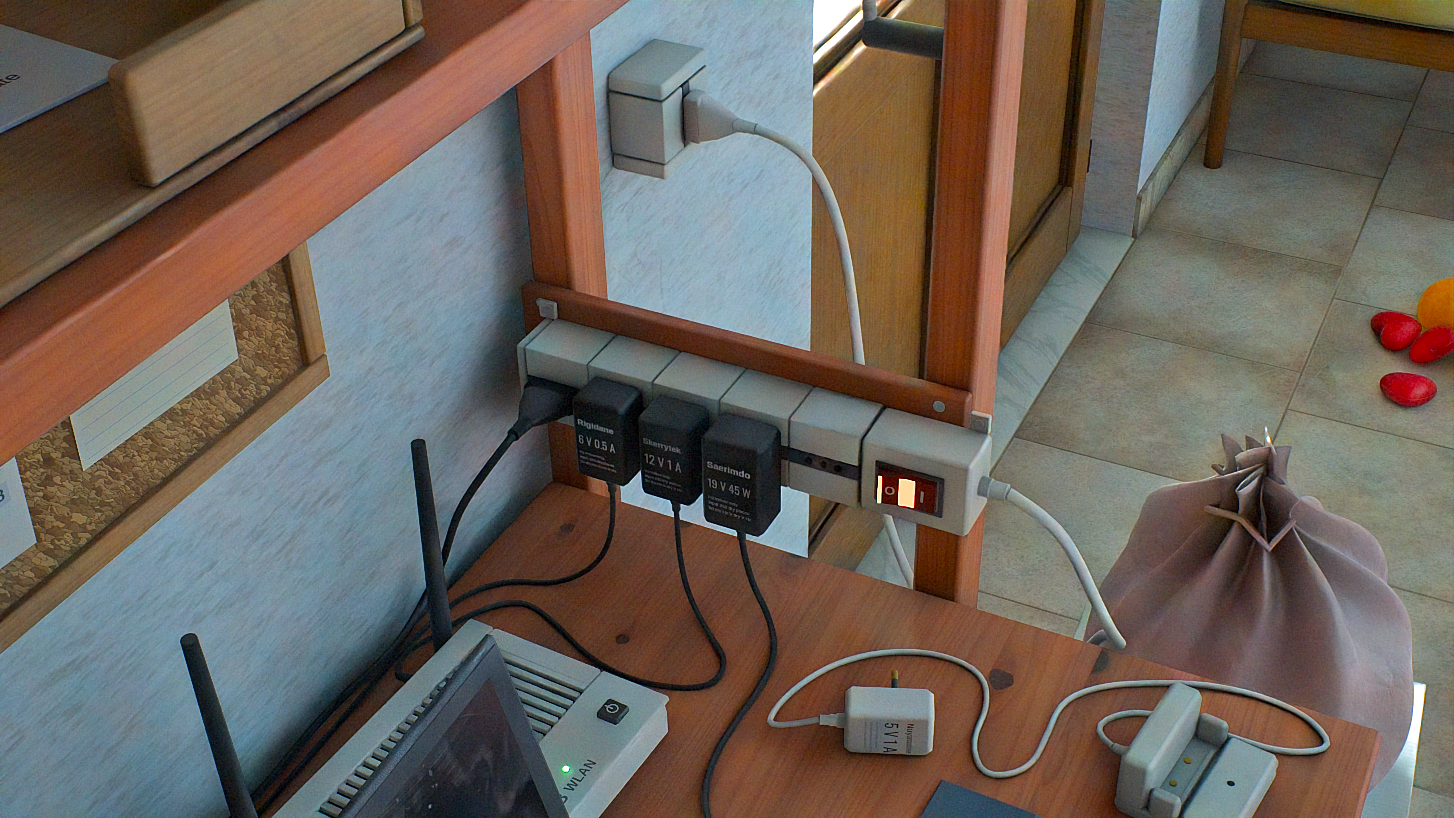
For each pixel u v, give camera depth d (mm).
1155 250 2926
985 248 980
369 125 443
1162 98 2906
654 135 1205
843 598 1125
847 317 2074
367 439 1048
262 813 986
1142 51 2776
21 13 484
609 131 1223
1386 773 1255
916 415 1039
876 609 1116
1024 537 2334
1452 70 2867
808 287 1647
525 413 1086
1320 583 1191
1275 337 2709
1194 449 2483
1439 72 3454
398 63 465
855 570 2279
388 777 692
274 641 1013
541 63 510
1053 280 2844
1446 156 3172
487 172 1094
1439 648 2151
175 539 911
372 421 1048
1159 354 2677
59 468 810
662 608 1120
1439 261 2881
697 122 1215
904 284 2239
